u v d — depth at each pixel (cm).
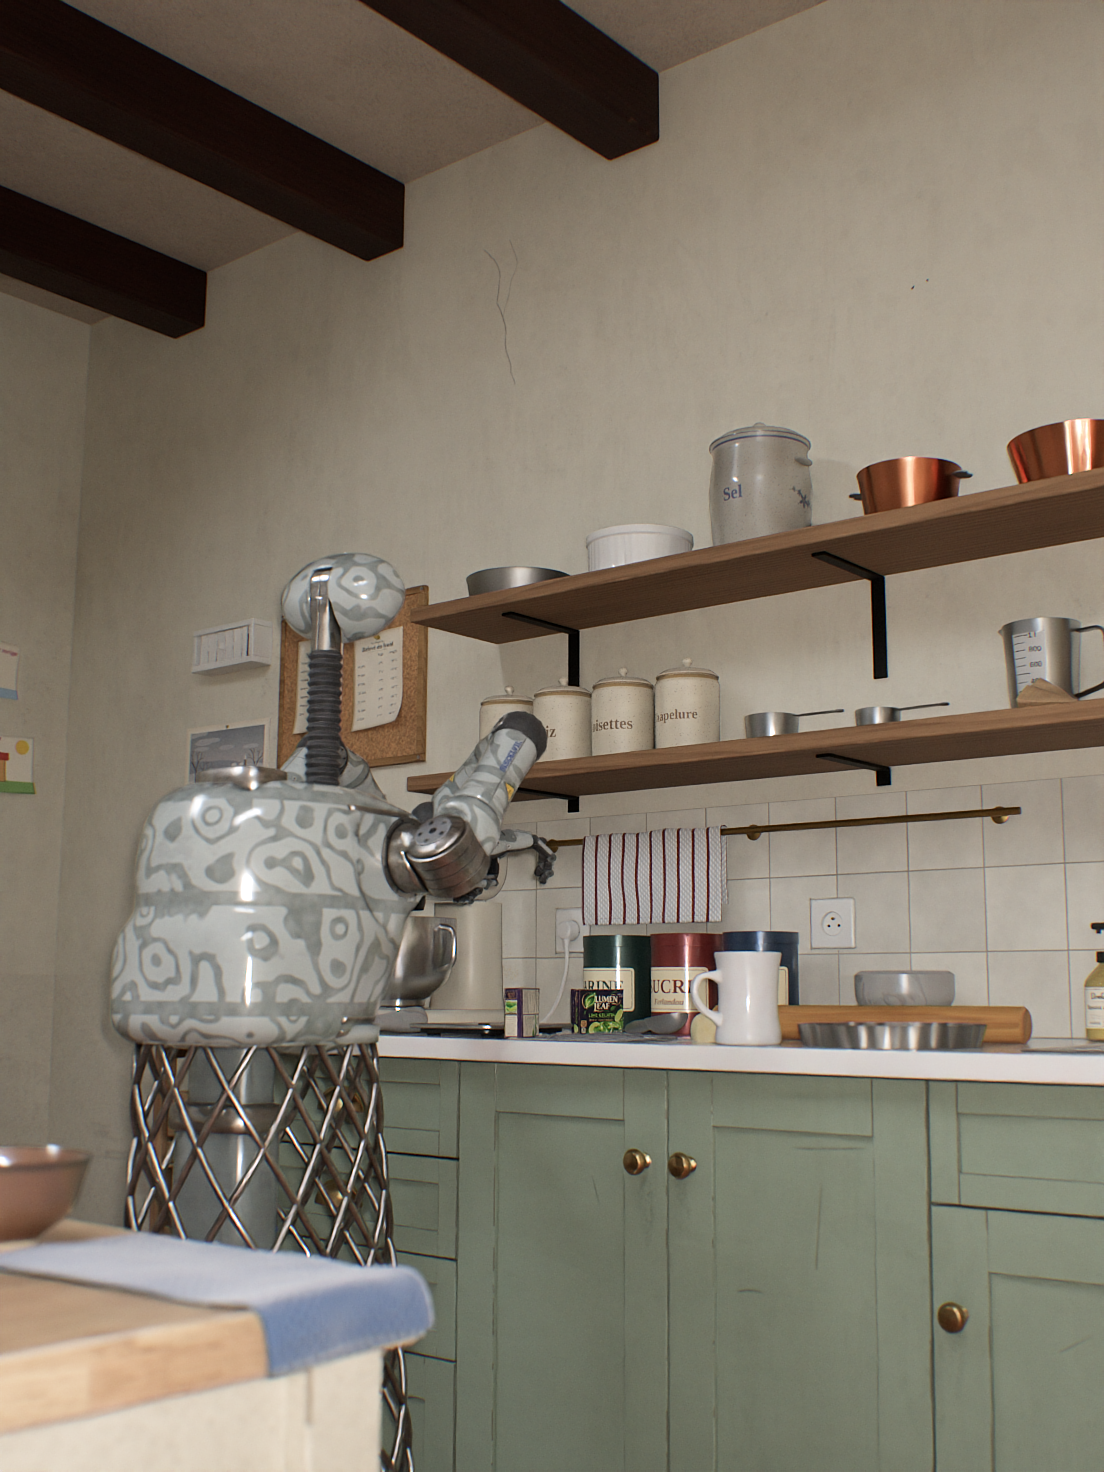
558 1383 216.1
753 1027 205.2
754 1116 201.0
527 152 331.3
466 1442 224.1
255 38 299.2
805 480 263.4
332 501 356.9
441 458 336.1
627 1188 212.0
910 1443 182.0
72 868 404.0
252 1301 93.2
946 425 260.8
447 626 302.8
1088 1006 224.2
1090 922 234.6
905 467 242.6
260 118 322.0
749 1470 195.8
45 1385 82.4
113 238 376.7
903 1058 184.8
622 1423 208.7
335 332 363.8
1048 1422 173.0
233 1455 95.9
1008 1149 180.0
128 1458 90.3
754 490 260.1
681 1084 208.6
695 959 259.6
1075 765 239.7
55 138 334.8
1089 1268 171.6
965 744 235.6
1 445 405.9
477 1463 222.4
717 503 264.6
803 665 272.7
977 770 249.8
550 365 319.4
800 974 264.9
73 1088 392.3
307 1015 175.5
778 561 255.7
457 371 336.4
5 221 353.9
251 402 380.5
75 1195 115.8
